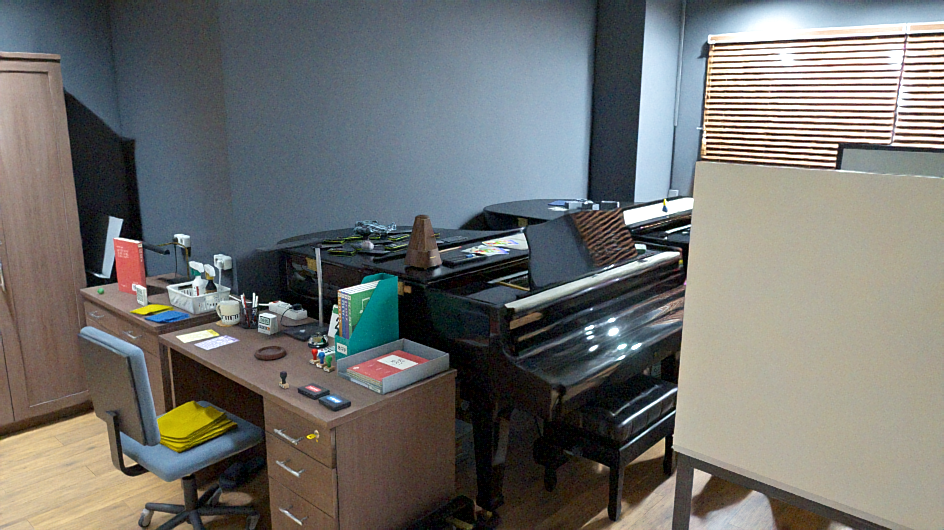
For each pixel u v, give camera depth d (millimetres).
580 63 5472
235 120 3381
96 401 2532
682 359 2028
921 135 4670
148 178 4049
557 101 5323
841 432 1754
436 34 4280
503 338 2517
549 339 2681
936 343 1579
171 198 3885
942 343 1571
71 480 3188
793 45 5109
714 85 5570
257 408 3340
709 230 1908
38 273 3564
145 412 2330
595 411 2898
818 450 1801
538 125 5192
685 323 2003
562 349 2661
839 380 1737
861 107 4879
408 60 4144
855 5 4842
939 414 1598
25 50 3768
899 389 1647
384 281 2672
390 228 3783
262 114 3485
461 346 2655
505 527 2861
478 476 2832
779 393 1847
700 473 3287
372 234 3670
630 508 3000
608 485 3181
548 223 2919
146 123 3948
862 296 1670
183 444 2529
